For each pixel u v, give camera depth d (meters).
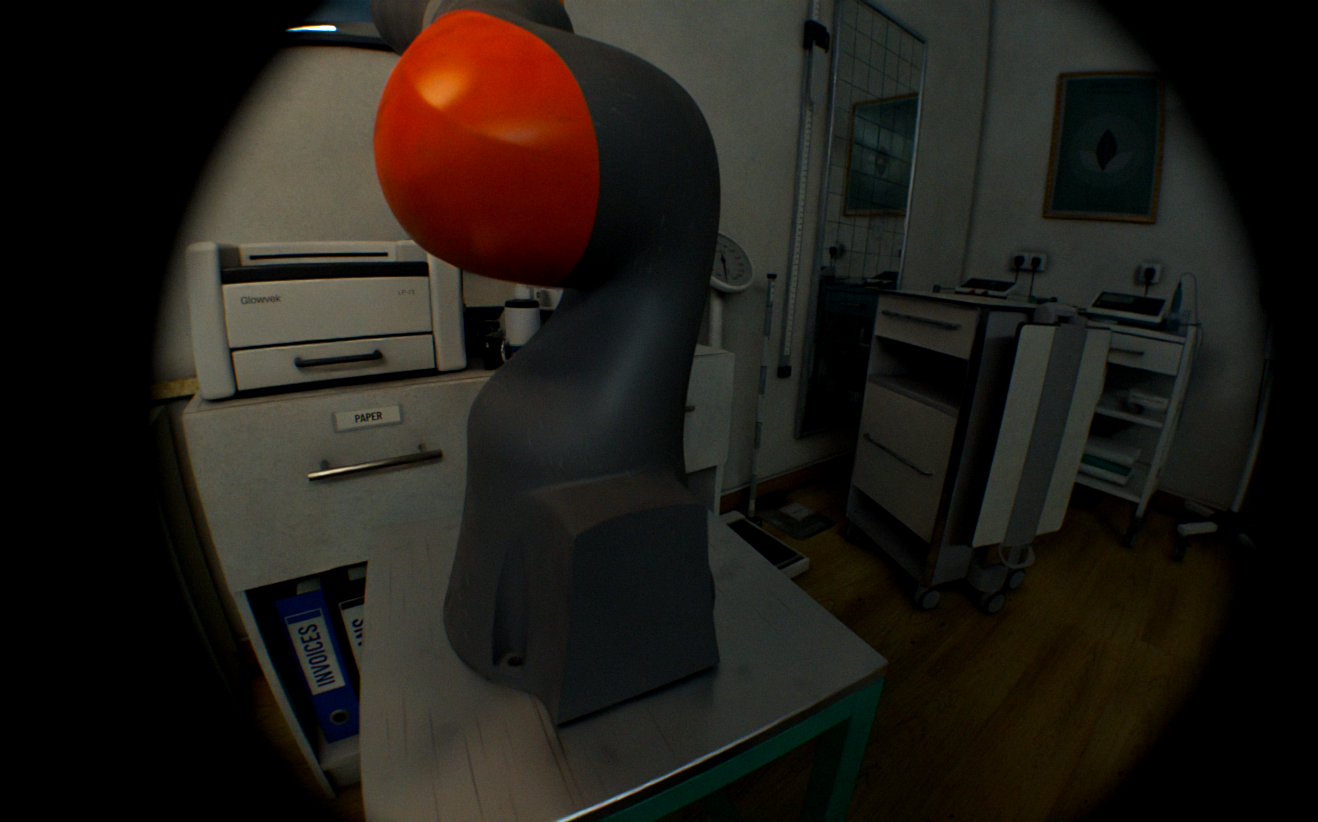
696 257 0.355
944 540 1.319
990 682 1.120
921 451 1.351
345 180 0.892
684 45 1.278
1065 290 2.266
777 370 1.863
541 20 0.352
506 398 0.336
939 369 1.658
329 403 0.604
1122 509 2.051
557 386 0.332
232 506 0.550
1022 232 2.375
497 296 1.153
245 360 0.554
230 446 0.536
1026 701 1.058
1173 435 1.857
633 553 0.302
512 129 0.245
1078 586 1.498
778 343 1.828
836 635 0.412
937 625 1.324
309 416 0.592
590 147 0.267
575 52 0.268
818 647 0.398
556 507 0.309
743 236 1.589
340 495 0.638
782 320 1.810
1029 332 1.065
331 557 0.646
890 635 1.283
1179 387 1.563
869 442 1.586
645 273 0.341
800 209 1.705
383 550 0.482
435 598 0.421
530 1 0.349
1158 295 1.963
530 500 0.326
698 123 0.329
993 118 2.374
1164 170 1.844
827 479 2.241
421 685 0.329
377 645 0.359
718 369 1.032
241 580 0.570
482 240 0.273
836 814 0.431
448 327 0.722
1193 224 1.799
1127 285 2.055
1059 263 2.267
